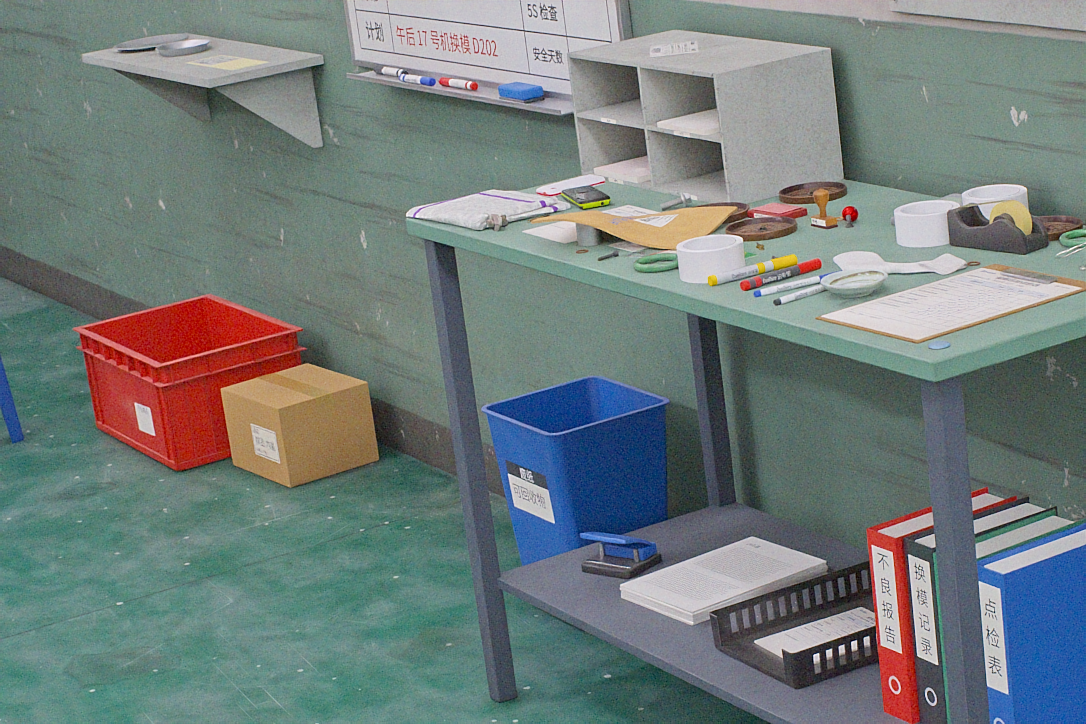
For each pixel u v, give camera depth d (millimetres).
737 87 4408
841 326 3646
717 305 3855
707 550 4855
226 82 6228
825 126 4511
